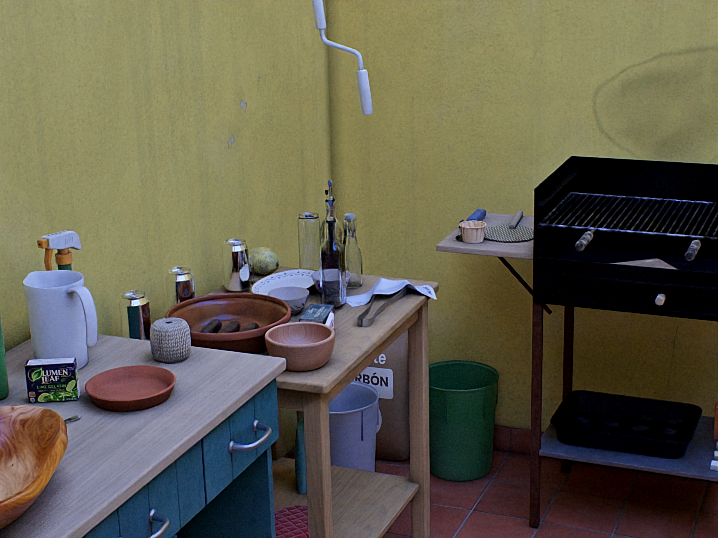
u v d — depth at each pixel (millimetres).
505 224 3576
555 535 3477
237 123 3344
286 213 3671
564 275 3253
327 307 3007
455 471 3786
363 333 2890
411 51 3737
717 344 3639
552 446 3474
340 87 3856
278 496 3306
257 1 3386
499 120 3695
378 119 3838
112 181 2823
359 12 3764
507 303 3850
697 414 3539
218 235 3302
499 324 3879
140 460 2018
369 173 3901
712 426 3570
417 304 3089
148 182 2962
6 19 2436
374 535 3100
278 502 3275
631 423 3594
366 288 3200
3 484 1916
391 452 3928
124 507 1961
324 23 3137
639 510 3599
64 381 2240
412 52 3737
